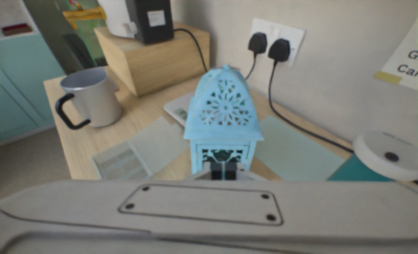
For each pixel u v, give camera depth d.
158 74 0.508
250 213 0.067
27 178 1.159
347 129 0.404
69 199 0.077
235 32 0.527
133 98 0.507
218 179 0.127
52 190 0.084
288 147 0.380
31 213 0.069
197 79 0.597
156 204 0.073
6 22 1.196
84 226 0.062
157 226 0.061
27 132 1.414
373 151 0.199
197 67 0.588
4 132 1.296
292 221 0.062
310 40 0.382
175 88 0.552
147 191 0.082
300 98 0.460
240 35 0.518
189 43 0.518
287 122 0.443
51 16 1.346
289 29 0.397
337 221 0.062
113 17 0.449
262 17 0.442
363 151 0.205
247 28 0.489
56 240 0.059
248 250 0.054
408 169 0.183
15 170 1.201
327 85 0.396
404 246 0.055
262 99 0.516
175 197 0.078
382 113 0.342
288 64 0.435
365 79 0.339
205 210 0.069
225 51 0.594
